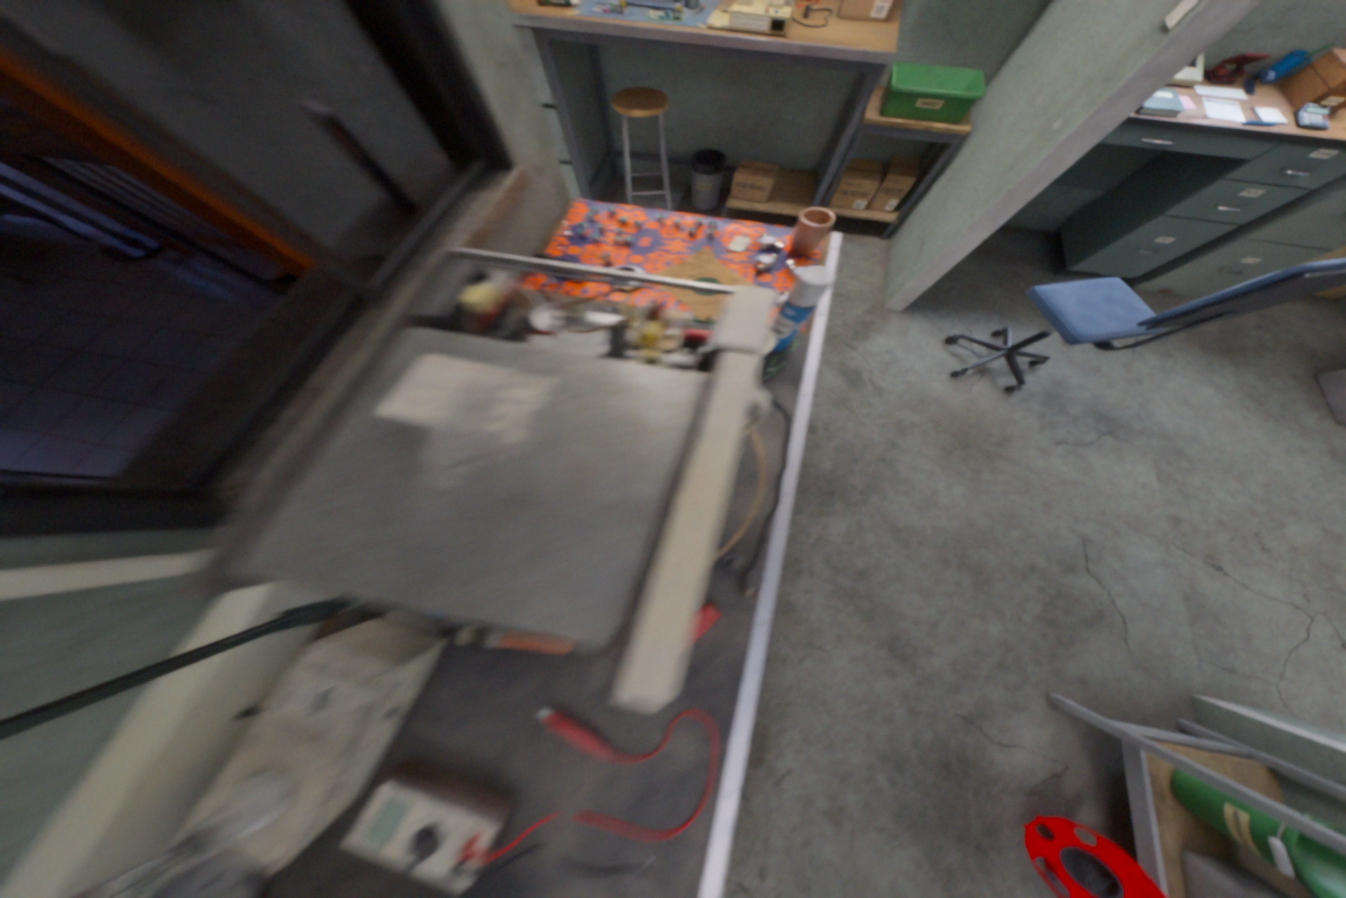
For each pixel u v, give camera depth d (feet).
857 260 6.221
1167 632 4.041
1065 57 3.391
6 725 0.633
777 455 1.745
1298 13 3.706
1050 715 3.729
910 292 5.318
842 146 4.588
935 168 5.073
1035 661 3.916
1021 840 3.353
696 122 5.812
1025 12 4.034
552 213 2.333
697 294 2.138
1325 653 3.978
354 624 1.444
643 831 1.215
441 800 1.160
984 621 4.063
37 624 0.829
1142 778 3.131
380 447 0.742
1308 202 4.352
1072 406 5.151
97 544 0.880
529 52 4.176
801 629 4.010
